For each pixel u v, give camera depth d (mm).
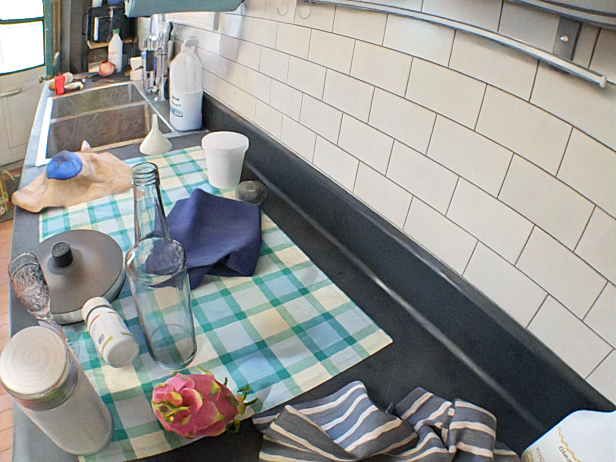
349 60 584
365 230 621
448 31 417
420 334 530
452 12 401
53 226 618
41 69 2367
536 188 378
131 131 1313
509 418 399
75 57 2447
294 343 493
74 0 2140
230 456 341
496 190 426
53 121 1086
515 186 402
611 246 302
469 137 441
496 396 434
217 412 322
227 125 985
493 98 396
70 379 251
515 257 421
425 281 533
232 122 954
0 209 1943
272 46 759
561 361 369
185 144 998
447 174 486
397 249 568
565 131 327
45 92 1439
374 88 558
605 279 313
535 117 356
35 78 2376
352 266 649
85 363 398
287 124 783
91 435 280
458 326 494
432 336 528
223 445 352
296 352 480
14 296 449
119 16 1766
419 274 540
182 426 300
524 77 352
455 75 432
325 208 701
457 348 501
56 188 661
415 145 520
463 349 493
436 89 463
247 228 672
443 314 515
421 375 466
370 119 582
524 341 403
